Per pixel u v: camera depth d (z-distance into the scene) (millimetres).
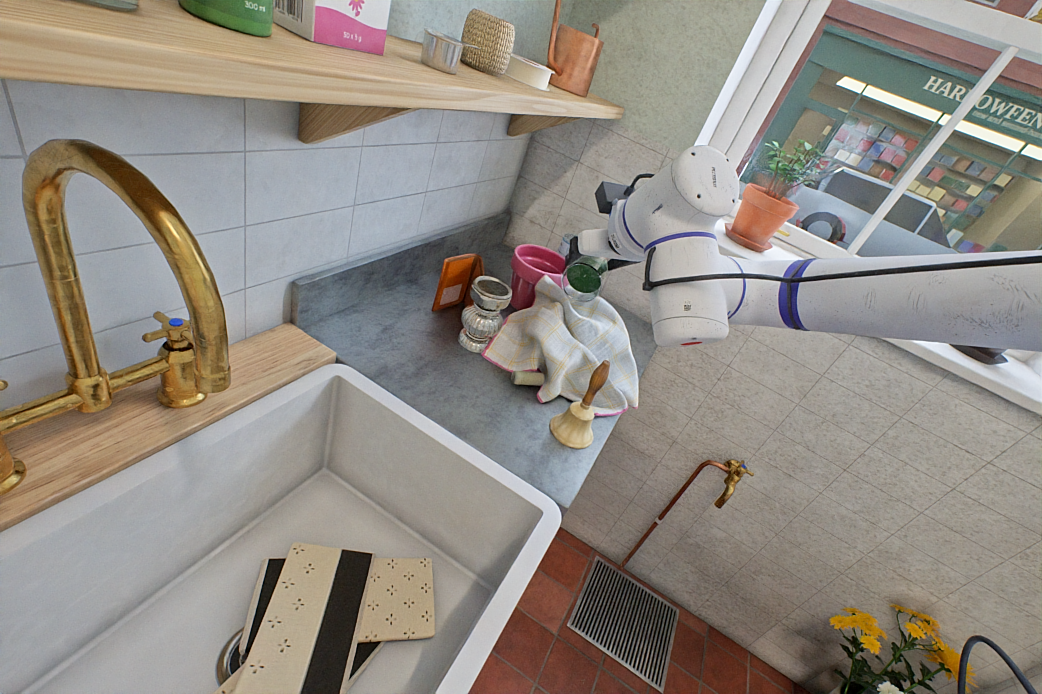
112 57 256
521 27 960
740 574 1526
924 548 1247
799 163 1099
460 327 982
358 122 586
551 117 1072
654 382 1386
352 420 788
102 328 543
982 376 1025
